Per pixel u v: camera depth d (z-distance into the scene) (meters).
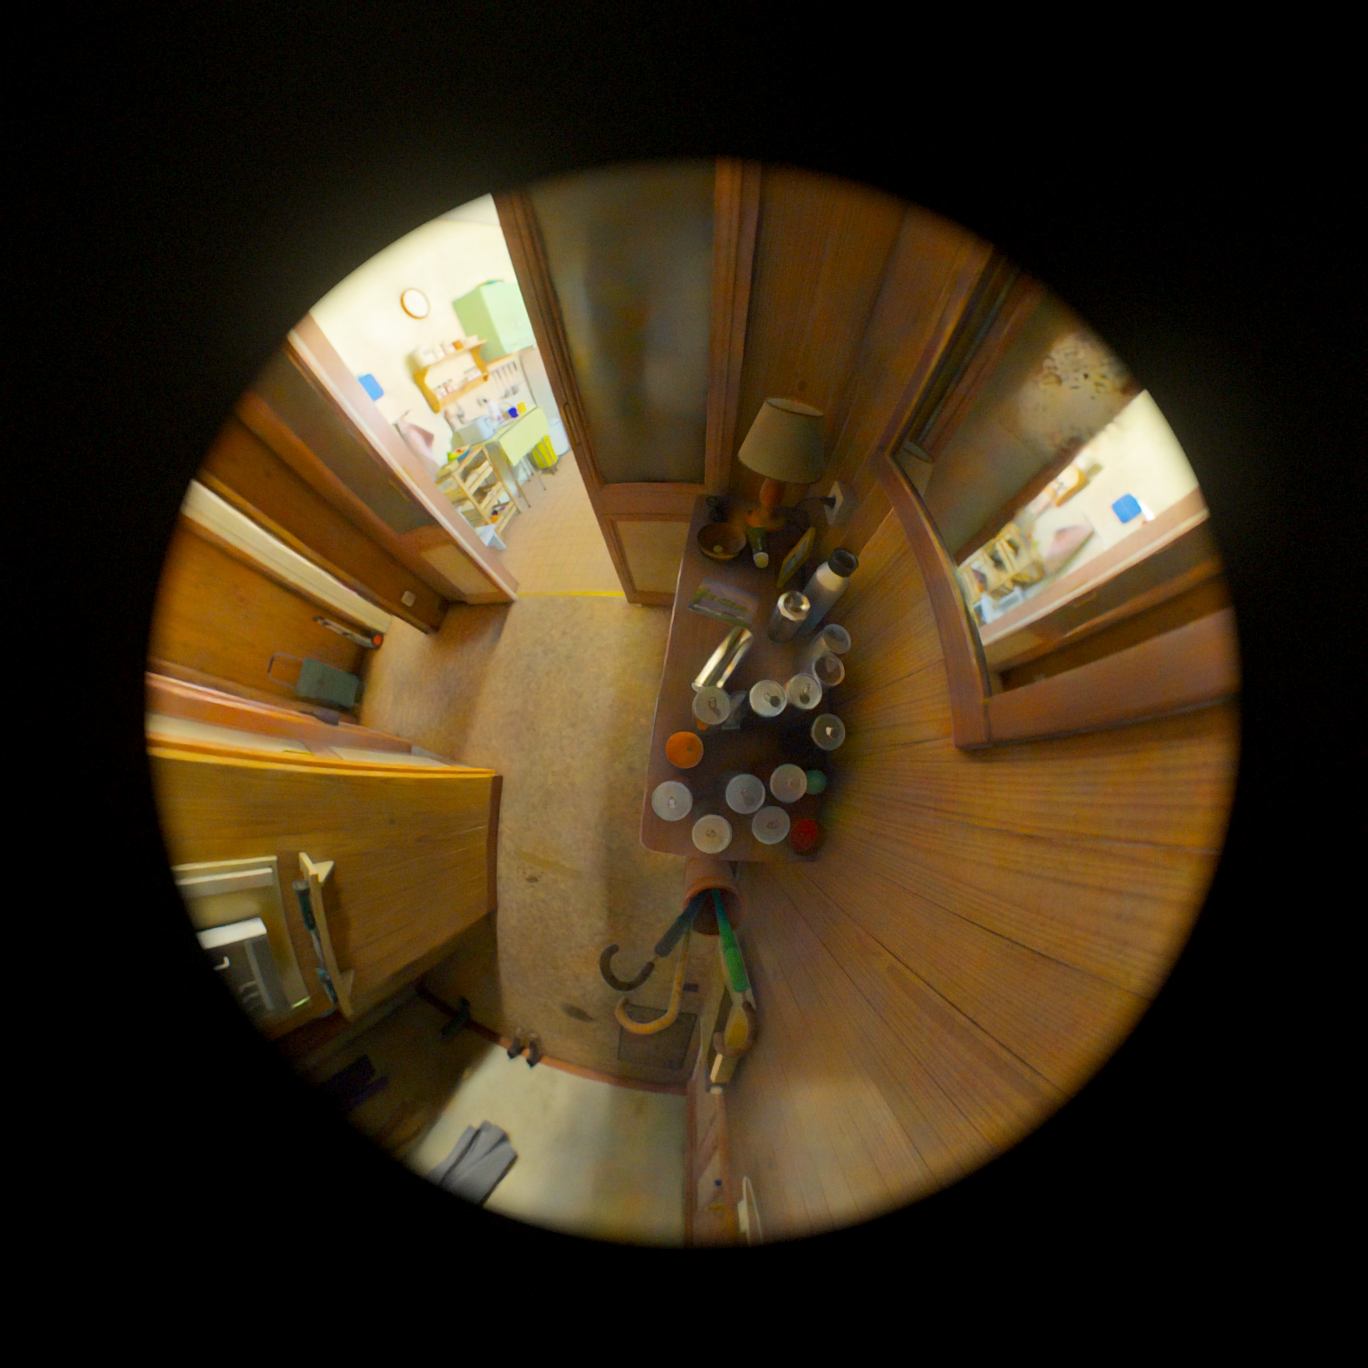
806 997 0.301
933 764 0.234
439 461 0.946
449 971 0.859
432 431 0.751
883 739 0.342
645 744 1.302
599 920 1.072
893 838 0.273
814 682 0.382
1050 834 0.077
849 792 0.412
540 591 1.534
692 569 0.612
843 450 0.421
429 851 0.689
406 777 0.629
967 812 0.170
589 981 0.958
